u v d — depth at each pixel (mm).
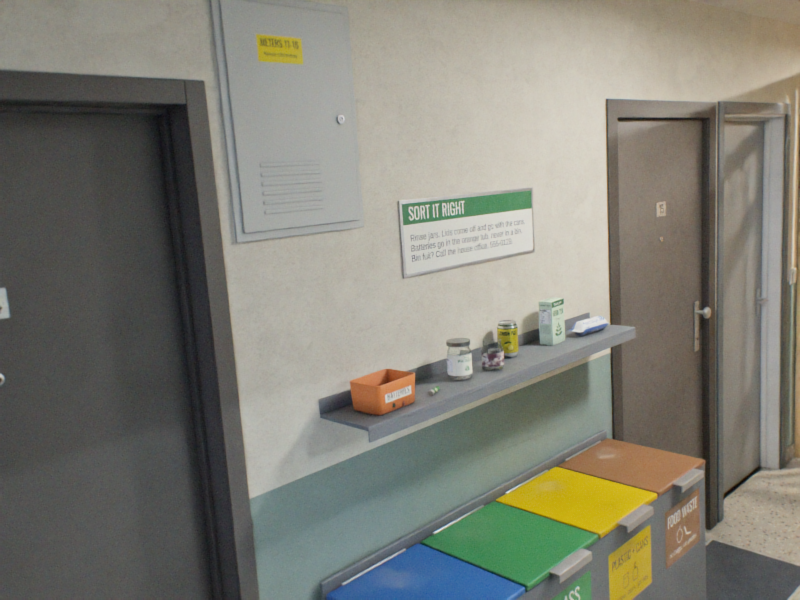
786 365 4446
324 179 1916
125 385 1705
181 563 1838
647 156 3158
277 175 1811
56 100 1453
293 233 1865
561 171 2684
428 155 2198
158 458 1775
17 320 1536
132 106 1620
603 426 3017
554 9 2583
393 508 2199
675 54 3216
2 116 1492
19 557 1573
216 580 1882
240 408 1803
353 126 1978
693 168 3465
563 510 2378
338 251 1983
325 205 1924
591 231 2853
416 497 2266
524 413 2629
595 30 2771
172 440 1797
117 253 1670
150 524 1773
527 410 2641
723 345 4039
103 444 1679
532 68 2520
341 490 2050
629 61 2956
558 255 2709
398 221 2131
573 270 2785
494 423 2512
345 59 1937
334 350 1998
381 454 2149
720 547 3624
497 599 1914
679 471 2617
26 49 1419
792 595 3210
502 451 2554
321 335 1963
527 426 2647
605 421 3026
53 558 1622
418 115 2158
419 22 2134
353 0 1960
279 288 1858
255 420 1836
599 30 2790
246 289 1791
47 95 1440
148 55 1584
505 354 2414
